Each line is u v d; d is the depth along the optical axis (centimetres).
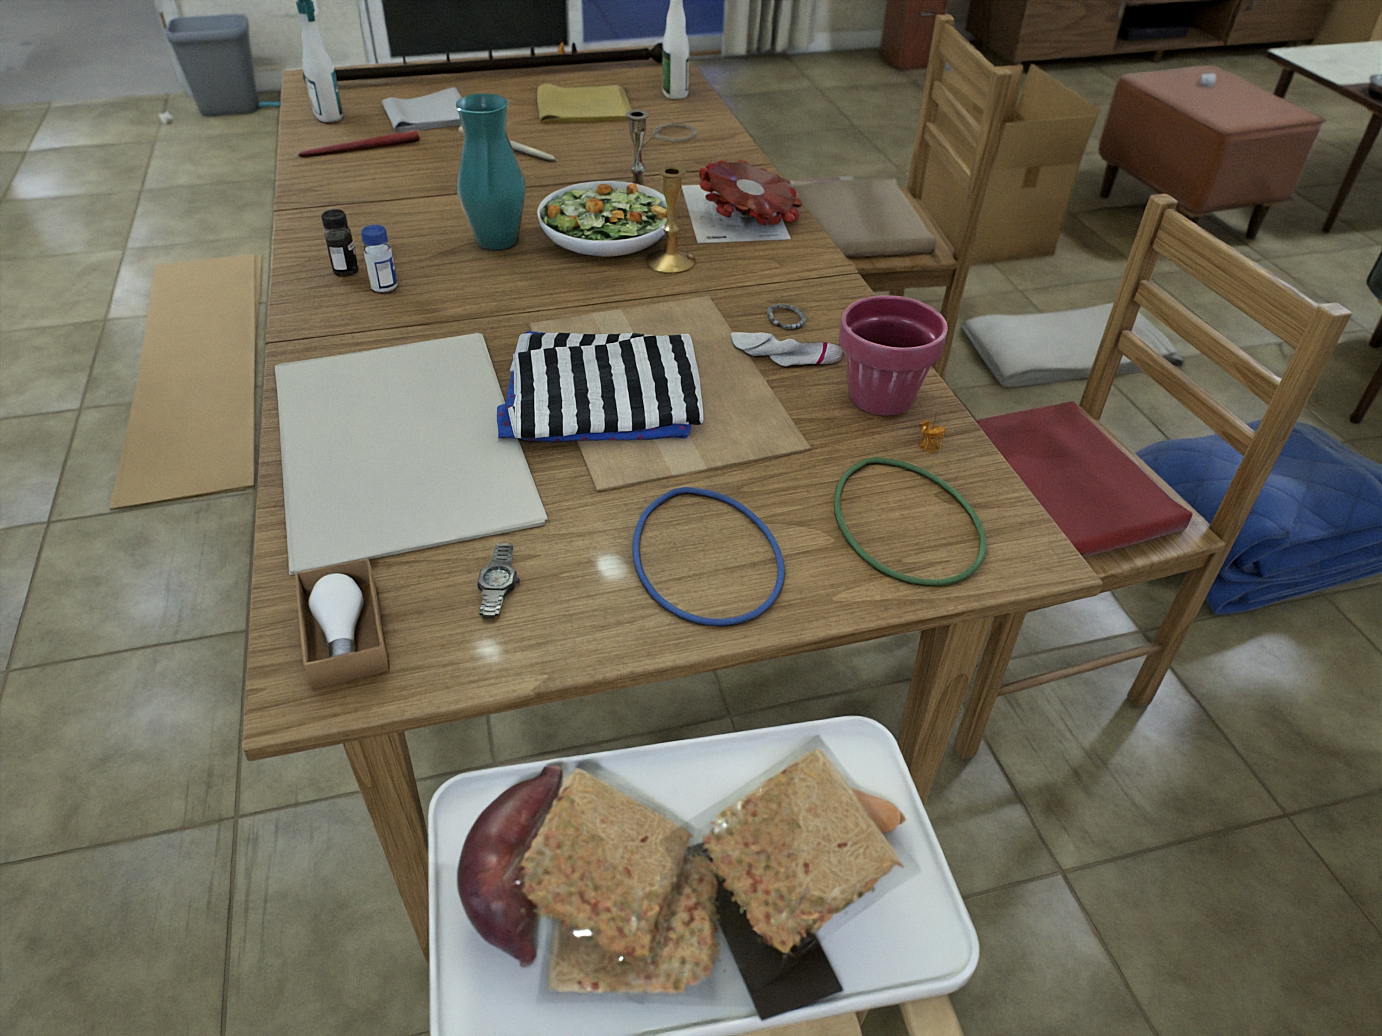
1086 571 122.6
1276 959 165.4
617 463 135.5
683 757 102.9
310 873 173.6
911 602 118.3
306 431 139.2
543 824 92.1
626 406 142.1
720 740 103.1
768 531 125.7
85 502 242.1
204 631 213.0
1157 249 173.0
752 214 181.4
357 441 137.7
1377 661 212.4
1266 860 178.4
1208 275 163.8
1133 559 167.0
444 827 96.6
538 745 193.5
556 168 204.9
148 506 241.5
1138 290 179.2
